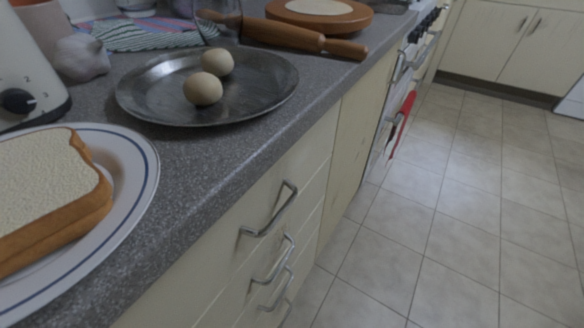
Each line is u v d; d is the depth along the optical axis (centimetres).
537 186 148.2
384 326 93.8
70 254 15.3
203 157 24.5
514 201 139.4
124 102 28.3
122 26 46.2
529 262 113.6
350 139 67.8
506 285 105.9
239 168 23.7
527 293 103.8
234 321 43.7
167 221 19.1
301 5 54.5
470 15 199.8
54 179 17.0
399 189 143.8
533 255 116.2
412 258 113.6
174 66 38.3
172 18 58.9
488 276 108.5
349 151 72.7
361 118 69.7
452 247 118.1
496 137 182.9
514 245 119.7
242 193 25.5
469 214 132.2
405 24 62.8
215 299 34.1
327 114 44.4
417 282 105.9
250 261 39.6
